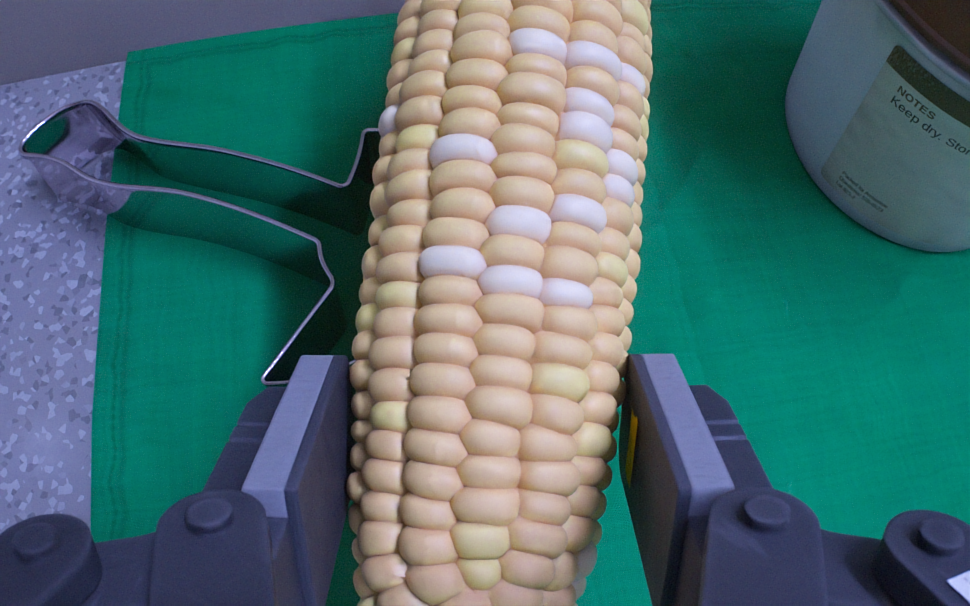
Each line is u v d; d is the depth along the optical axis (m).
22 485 0.181
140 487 0.181
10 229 0.212
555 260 0.108
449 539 0.101
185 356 0.196
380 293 0.112
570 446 0.104
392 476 0.105
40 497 0.180
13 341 0.197
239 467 0.096
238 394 0.192
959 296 0.209
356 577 0.110
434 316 0.105
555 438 0.103
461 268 0.106
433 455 0.101
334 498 0.107
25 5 0.244
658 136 0.228
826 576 0.077
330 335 0.191
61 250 0.209
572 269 0.108
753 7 0.254
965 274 0.212
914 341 0.202
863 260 0.213
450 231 0.108
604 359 0.112
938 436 0.191
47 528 0.074
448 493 0.101
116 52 0.275
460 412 0.102
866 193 0.204
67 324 0.200
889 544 0.074
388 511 0.105
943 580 0.068
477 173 0.109
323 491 0.100
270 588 0.070
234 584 0.070
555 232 0.110
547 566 0.102
